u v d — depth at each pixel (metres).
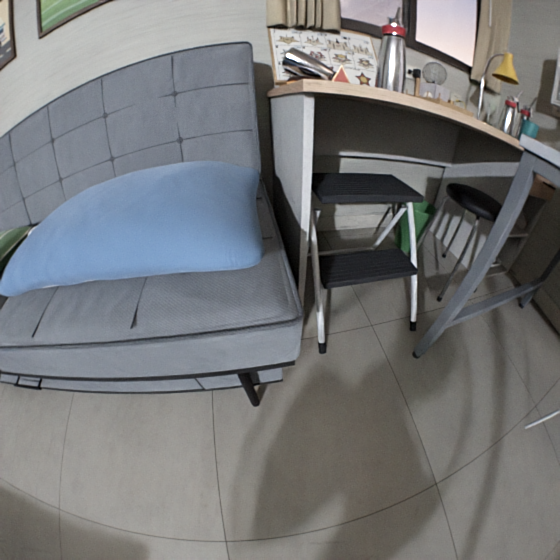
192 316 0.315
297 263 0.697
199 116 0.580
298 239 0.632
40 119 0.397
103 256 0.283
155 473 0.452
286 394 0.648
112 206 0.311
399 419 0.563
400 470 0.453
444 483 0.393
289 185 0.640
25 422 0.442
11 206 0.515
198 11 0.427
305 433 0.560
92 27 0.320
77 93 0.409
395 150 0.921
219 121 0.603
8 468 0.276
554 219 0.640
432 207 1.020
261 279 0.362
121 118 0.515
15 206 0.524
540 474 0.276
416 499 0.381
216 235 0.305
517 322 0.755
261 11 0.472
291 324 0.315
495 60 0.490
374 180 0.664
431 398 0.593
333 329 0.813
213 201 0.349
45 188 0.547
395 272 0.686
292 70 0.544
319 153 0.904
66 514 0.269
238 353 0.348
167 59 0.449
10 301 0.325
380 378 0.666
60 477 0.354
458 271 1.027
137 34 0.427
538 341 0.658
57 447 0.425
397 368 0.685
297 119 0.430
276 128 0.695
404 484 0.421
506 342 0.692
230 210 0.351
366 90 0.329
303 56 0.493
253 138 0.664
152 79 0.472
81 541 0.222
